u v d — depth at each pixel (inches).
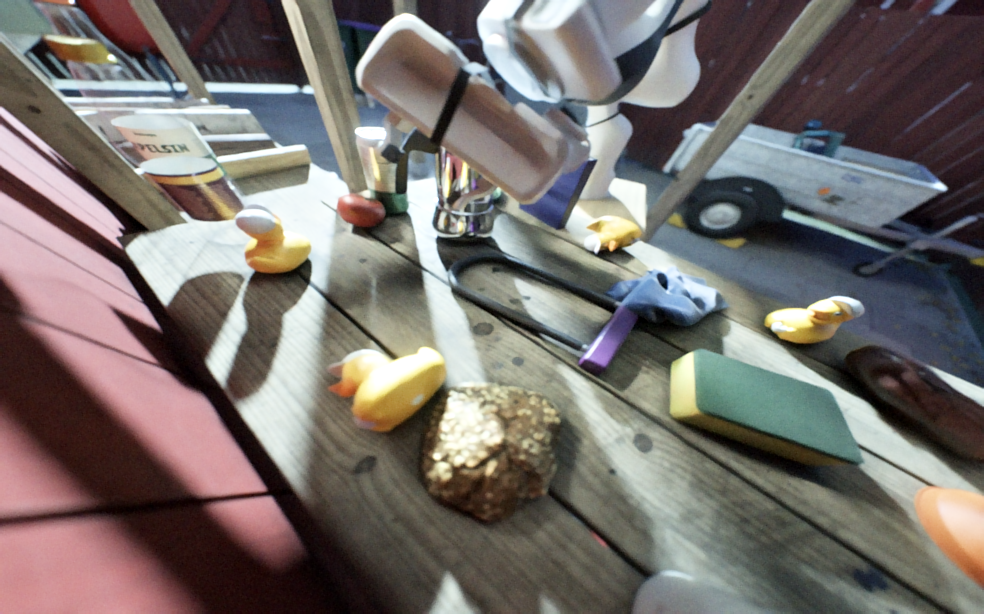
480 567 7.08
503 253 17.63
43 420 4.42
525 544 7.52
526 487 7.94
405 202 18.28
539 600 6.80
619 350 12.92
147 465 5.33
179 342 11.49
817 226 117.90
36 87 11.15
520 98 126.13
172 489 5.35
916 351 65.47
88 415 5.16
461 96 8.81
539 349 12.33
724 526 8.44
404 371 8.38
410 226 18.13
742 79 106.23
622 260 18.67
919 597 7.88
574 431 9.91
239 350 10.40
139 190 15.05
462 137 9.63
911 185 66.23
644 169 144.51
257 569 5.44
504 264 16.54
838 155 95.67
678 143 130.35
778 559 8.03
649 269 18.32
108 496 4.29
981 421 10.46
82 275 9.38
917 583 8.07
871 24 83.92
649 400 11.23
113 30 112.55
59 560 3.26
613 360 12.45
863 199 72.15
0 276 6.23
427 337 11.98
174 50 32.08
